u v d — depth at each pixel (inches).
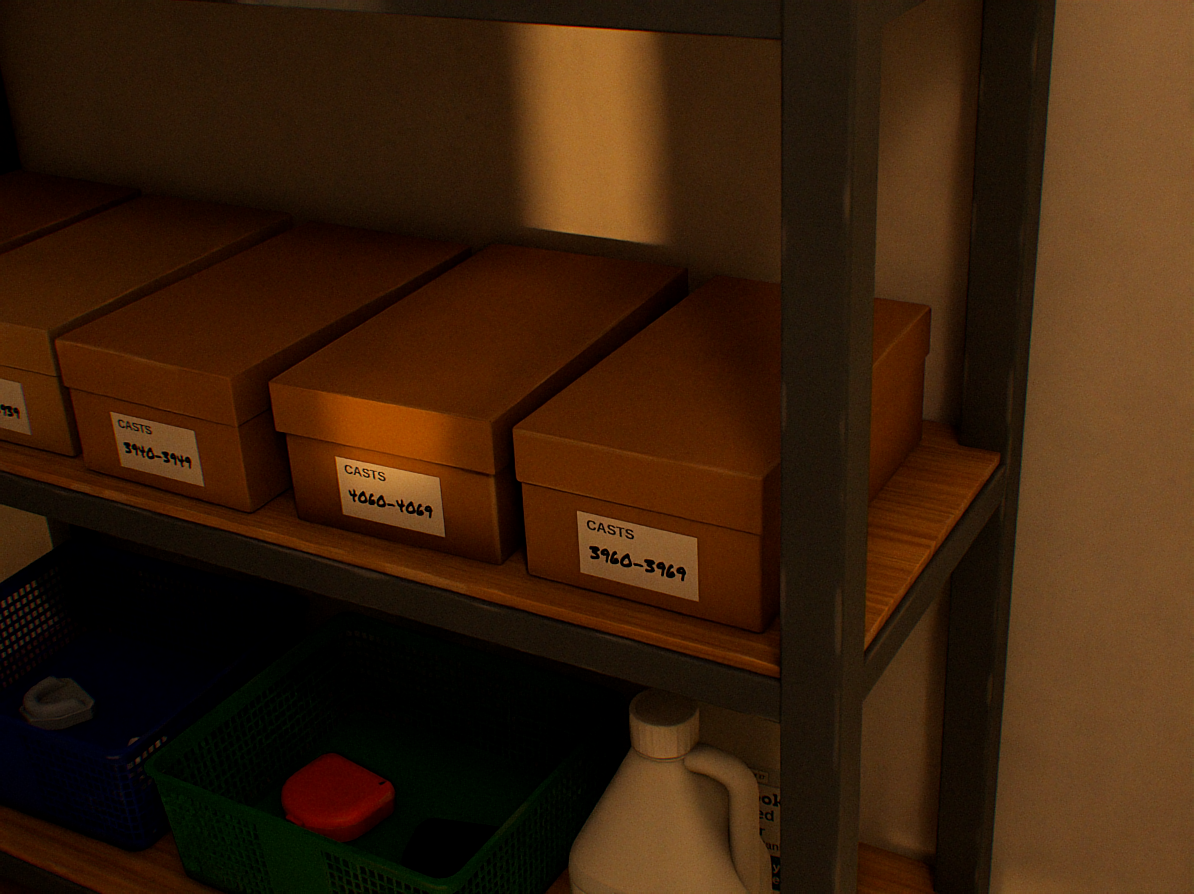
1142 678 43.97
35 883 52.26
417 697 59.44
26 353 42.84
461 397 36.88
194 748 50.64
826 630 31.89
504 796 53.33
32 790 52.91
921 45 39.86
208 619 59.94
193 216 50.29
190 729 50.42
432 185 49.33
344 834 51.31
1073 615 44.25
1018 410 41.24
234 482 40.17
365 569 38.27
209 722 51.01
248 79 51.31
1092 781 46.14
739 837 39.38
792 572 31.73
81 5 53.65
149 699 59.50
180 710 51.41
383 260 45.62
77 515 42.94
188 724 52.17
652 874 39.75
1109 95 38.07
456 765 54.97
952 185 40.94
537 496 35.82
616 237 46.72
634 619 35.08
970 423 41.36
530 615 36.05
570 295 42.40
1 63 56.75
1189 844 45.38
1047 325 41.19
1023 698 46.17
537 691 56.11
